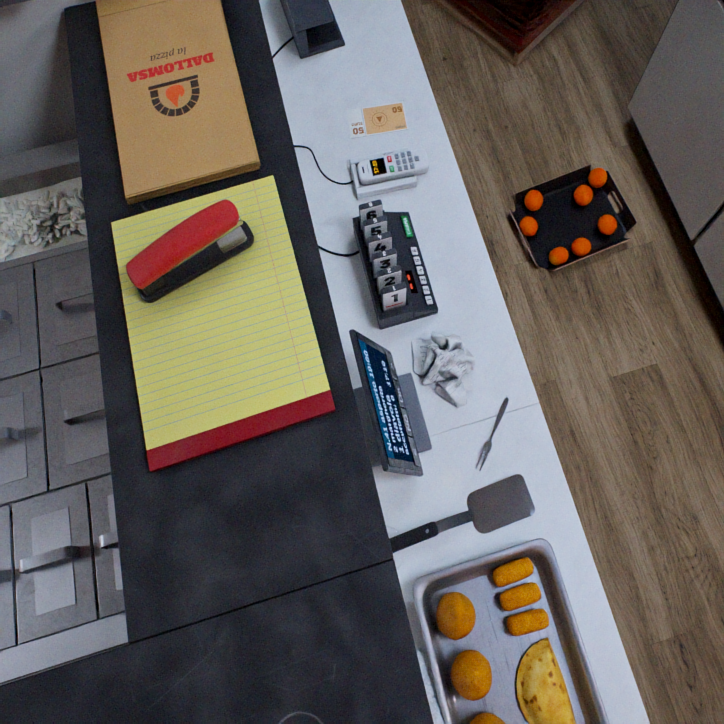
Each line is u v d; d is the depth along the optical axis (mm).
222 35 819
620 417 2107
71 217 1013
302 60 1475
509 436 1169
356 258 1297
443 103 2553
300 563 613
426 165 1333
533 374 2160
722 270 2060
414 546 1104
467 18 2678
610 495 2020
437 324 1246
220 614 599
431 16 2711
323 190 1354
